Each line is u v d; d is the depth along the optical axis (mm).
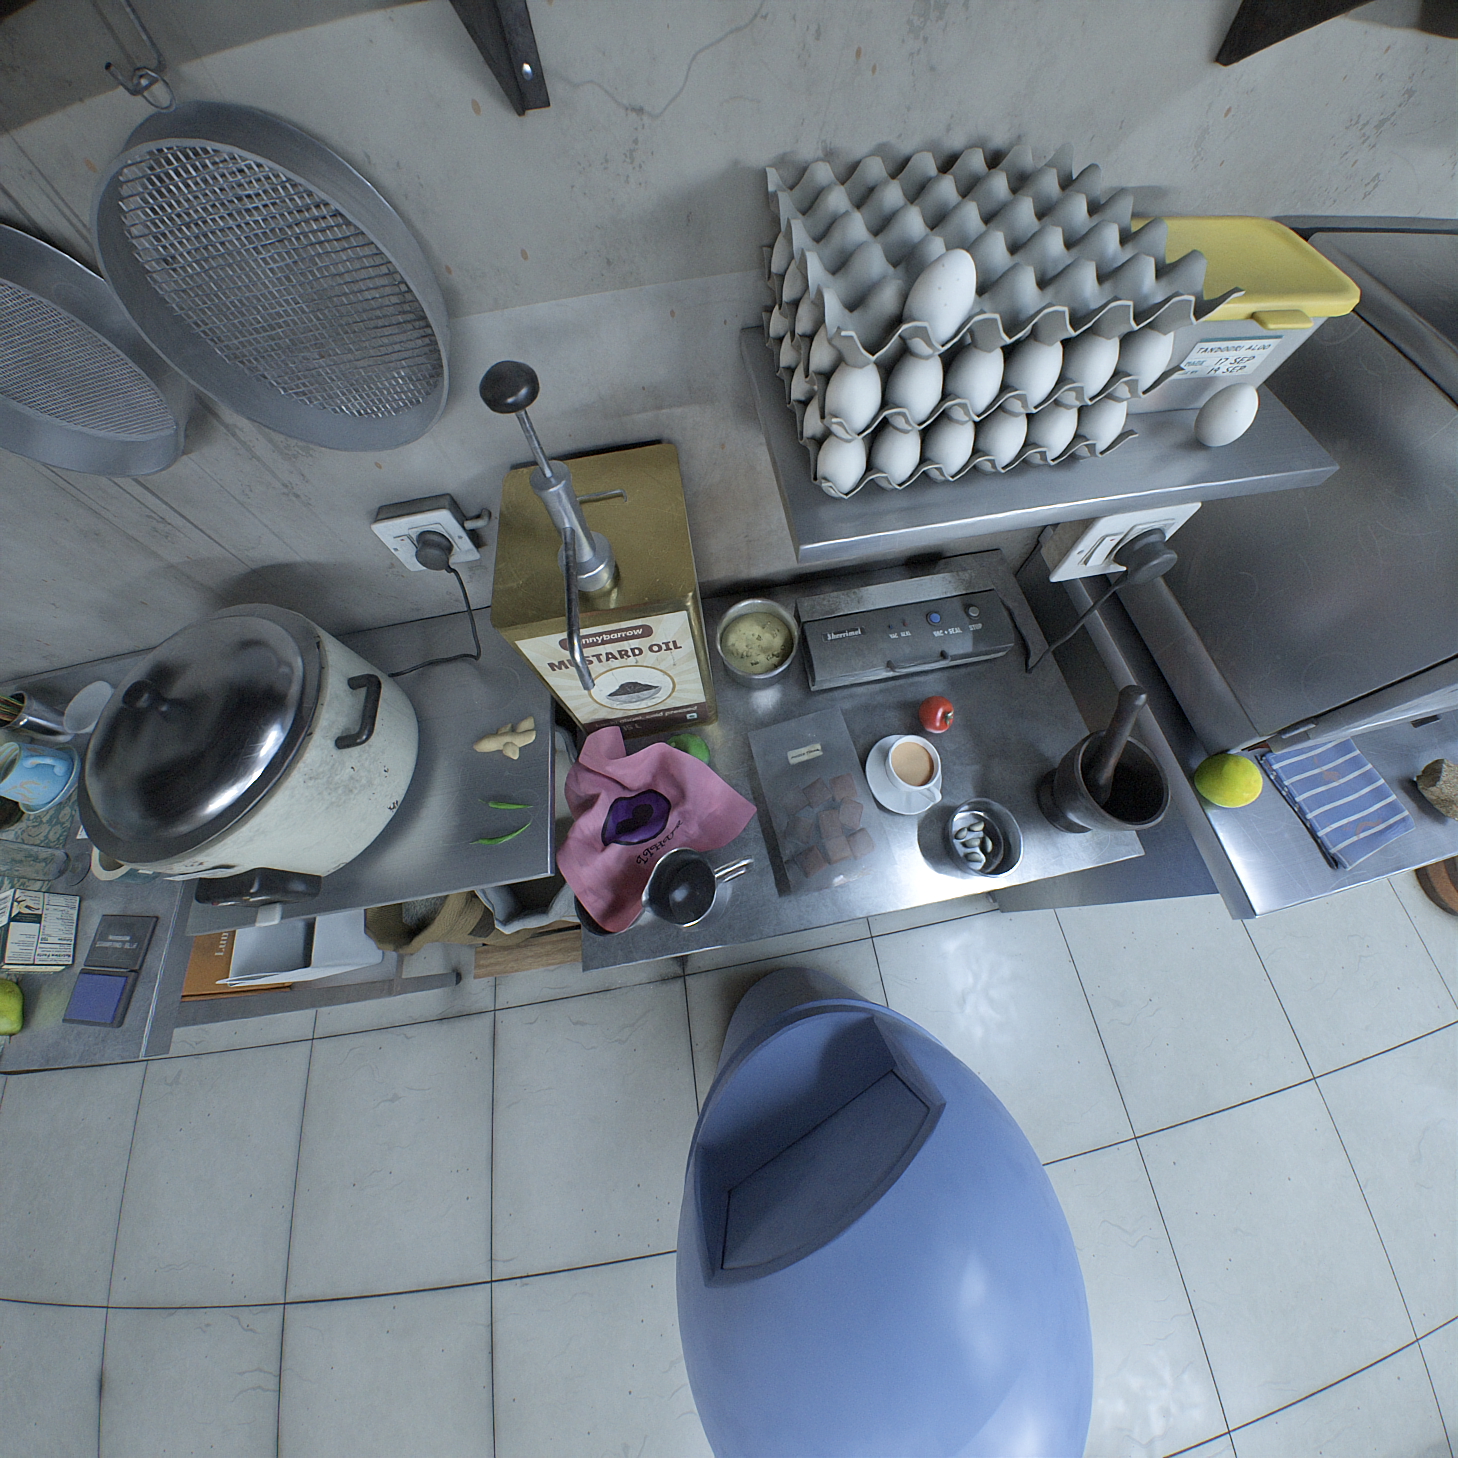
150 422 460
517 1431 977
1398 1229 1035
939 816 737
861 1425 307
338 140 338
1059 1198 1123
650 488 567
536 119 353
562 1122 1229
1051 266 324
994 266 321
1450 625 410
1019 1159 437
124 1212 1140
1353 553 479
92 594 641
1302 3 302
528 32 311
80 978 608
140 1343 1021
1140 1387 965
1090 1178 1135
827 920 683
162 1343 1024
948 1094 467
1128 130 412
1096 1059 1239
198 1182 1175
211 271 364
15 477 480
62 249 342
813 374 339
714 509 741
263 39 285
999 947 1363
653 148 382
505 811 683
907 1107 488
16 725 704
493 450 590
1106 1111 1190
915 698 819
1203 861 690
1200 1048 1234
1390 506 442
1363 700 490
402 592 769
